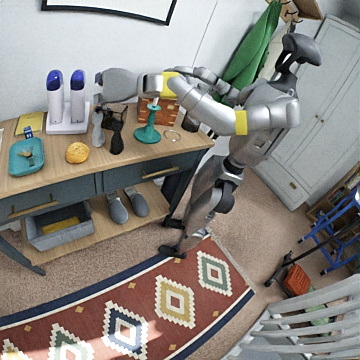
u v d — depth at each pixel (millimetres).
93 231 840
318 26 981
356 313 914
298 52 337
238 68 837
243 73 856
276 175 1925
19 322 495
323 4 763
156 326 784
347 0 712
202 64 837
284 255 1414
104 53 534
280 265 1226
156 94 366
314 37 1090
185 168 796
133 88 351
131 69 656
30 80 425
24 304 580
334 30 898
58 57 437
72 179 445
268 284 1119
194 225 790
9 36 265
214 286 1058
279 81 442
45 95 506
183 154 696
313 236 1425
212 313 921
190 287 1012
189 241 915
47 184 377
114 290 857
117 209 946
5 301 528
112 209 940
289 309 836
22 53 338
